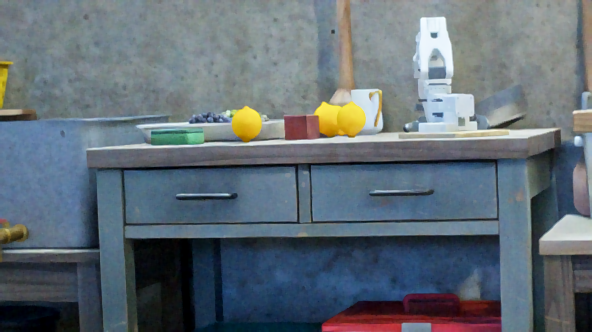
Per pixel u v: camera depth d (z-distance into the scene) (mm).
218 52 3547
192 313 3598
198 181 2913
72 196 3084
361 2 3446
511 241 2748
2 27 3700
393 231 2813
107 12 3620
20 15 3685
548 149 3064
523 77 3353
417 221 2807
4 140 3115
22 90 3693
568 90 3326
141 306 3633
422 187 2793
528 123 3355
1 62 3446
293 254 3521
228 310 3572
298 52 3493
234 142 3031
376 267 3467
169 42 3580
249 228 2890
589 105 3054
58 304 3694
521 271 2745
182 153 2890
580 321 3269
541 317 3292
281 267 3530
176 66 3578
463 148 2739
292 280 3525
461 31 3386
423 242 3434
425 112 3140
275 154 2838
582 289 2814
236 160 2860
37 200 3107
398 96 3434
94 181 3092
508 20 3355
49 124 3083
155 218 2942
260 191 2880
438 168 2783
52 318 3384
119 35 3614
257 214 2884
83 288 3064
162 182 2934
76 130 3068
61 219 3096
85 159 3076
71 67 3653
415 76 3129
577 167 3262
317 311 3511
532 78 3347
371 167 2818
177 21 3572
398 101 3434
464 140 2738
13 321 3301
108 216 2965
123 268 2961
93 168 3088
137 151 2915
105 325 2978
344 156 2802
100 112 3638
